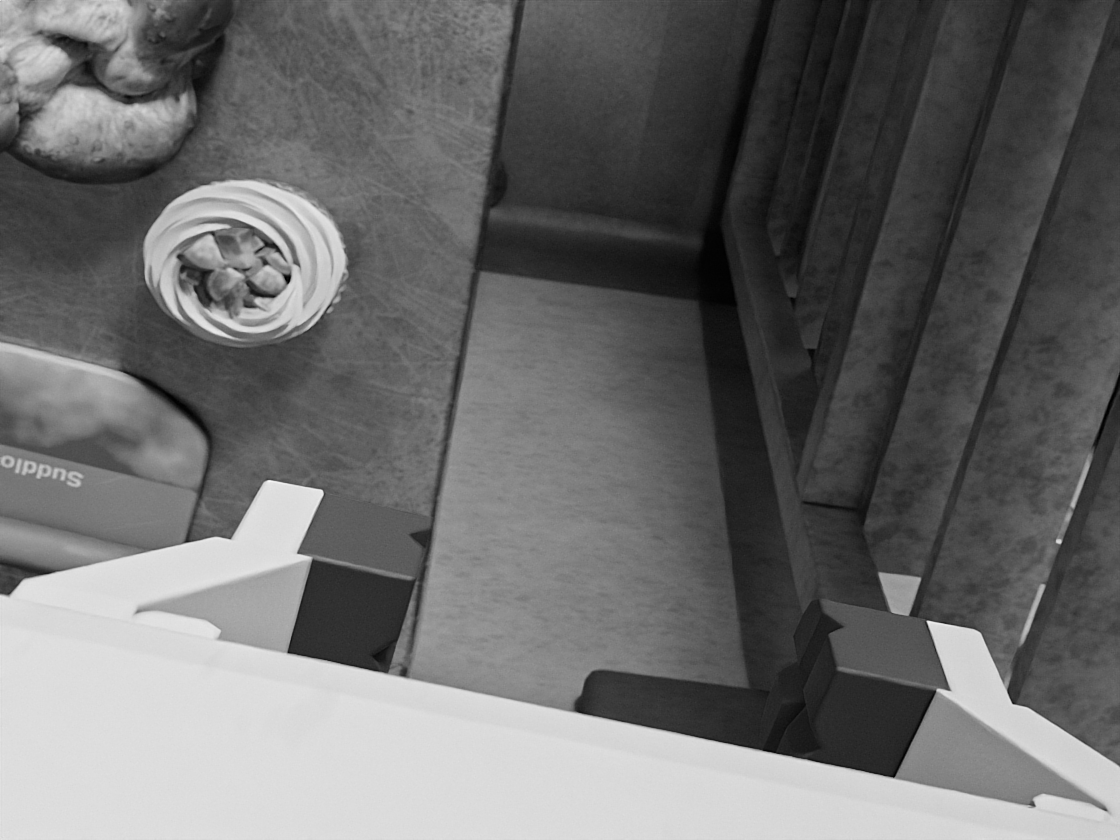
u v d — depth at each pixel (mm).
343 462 682
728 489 1031
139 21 559
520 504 963
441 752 99
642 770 102
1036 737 137
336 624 142
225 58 612
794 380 911
